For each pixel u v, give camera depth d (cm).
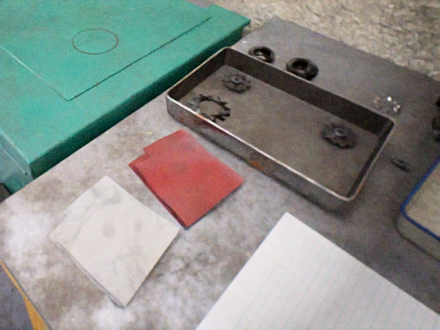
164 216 44.2
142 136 53.6
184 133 53.6
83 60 64.7
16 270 39.8
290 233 42.2
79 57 65.3
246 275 38.8
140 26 72.6
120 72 62.5
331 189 46.2
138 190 46.9
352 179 47.3
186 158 48.9
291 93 59.1
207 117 55.5
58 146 51.3
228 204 45.2
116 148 52.0
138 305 37.0
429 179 45.3
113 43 68.4
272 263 39.7
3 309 117.8
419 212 43.7
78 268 39.8
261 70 61.2
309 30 73.5
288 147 51.3
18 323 114.8
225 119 55.5
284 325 35.4
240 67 63.7
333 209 43.6
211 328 35.3
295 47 69.3
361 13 66.5
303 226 42.8
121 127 55.0
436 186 46.3
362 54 67.3
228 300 37.1
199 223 43.4
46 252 41.2
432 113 55.9
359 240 41.5
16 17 76.0
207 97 58.7
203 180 46.6
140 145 52.4
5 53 67.2
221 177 46.8
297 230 42.4
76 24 73.6
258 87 60.8
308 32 73.0
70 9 78.1
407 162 48.5
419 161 49.4
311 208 44.6
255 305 36.7
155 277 39.0
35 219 44.2
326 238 41.8
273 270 39.2
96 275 38.4
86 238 41.1
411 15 61.2
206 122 51.3
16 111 55.9
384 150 50.9
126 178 48.3
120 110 58.4
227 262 40.0
